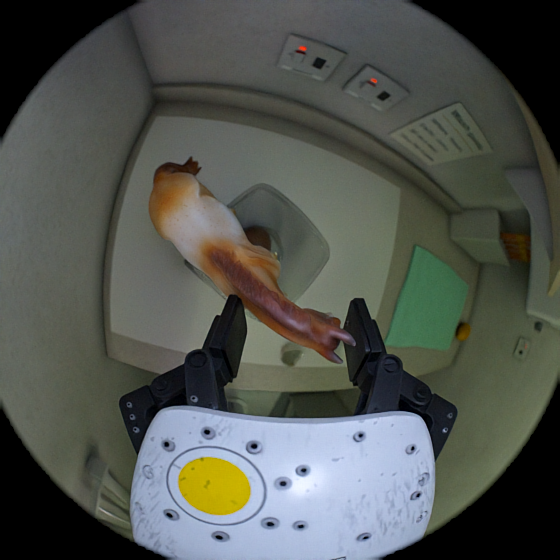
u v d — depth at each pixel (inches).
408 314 19.81
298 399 57.95
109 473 6.43
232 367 3.66
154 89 9.27
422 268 19.39
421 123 8.95
